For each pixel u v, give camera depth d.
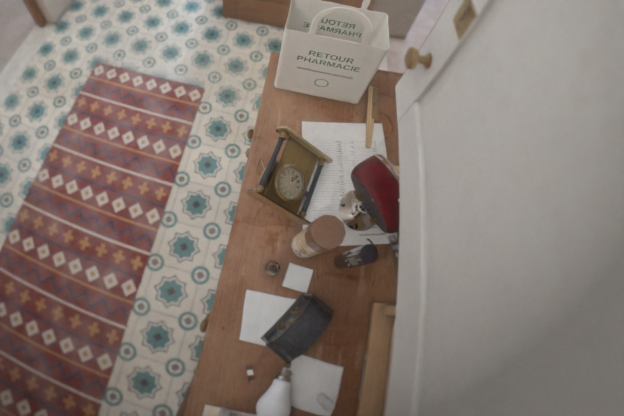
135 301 1.050
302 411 0.361
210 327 0.476
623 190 0.106
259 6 2.069
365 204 0.562
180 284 1.122
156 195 1.390
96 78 1.818
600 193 0.120
